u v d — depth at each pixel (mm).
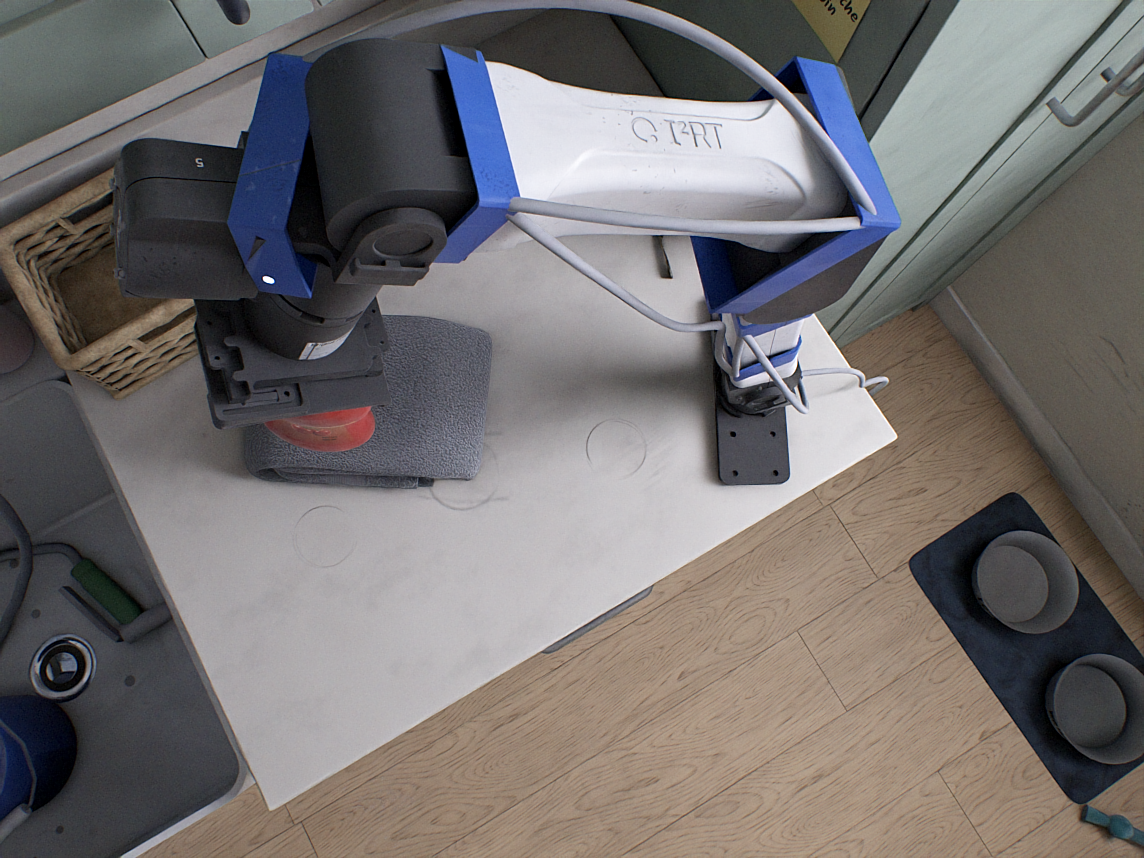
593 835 1607
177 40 371
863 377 821
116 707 1130
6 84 347
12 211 820
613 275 898
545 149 341
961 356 1843
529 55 960
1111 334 1454
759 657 1688
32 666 1140
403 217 319
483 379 845
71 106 373
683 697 1668
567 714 1658
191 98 829
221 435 852
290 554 825
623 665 1681
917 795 1631
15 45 334
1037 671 1683
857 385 872
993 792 1634
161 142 331
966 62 641
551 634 810
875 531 1750
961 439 1799
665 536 833
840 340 1630
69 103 371
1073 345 1549
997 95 760
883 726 1660
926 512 1761
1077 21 694
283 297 410
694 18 812
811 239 430
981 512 1757
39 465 1040
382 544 828
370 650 804
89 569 1147
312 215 353
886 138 681
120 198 346
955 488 1774
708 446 855
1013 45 663
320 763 780
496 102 338
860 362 1837
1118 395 1511
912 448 1793
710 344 881
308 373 461
